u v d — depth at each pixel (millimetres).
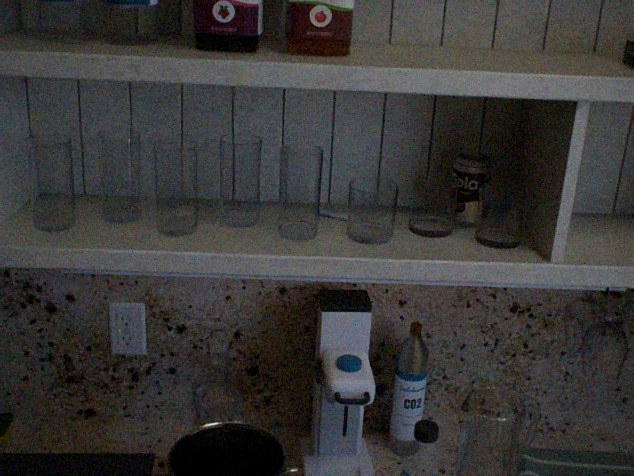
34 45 1205
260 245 1302
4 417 1610
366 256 1281
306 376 1627
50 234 1302
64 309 1558
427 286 1560
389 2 1374
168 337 1586
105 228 1338
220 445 1380
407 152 1473
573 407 1672
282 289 1554
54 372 1608
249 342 1595
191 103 1429
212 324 1578
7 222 1342
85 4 1362
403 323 1589
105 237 1302
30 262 1249
